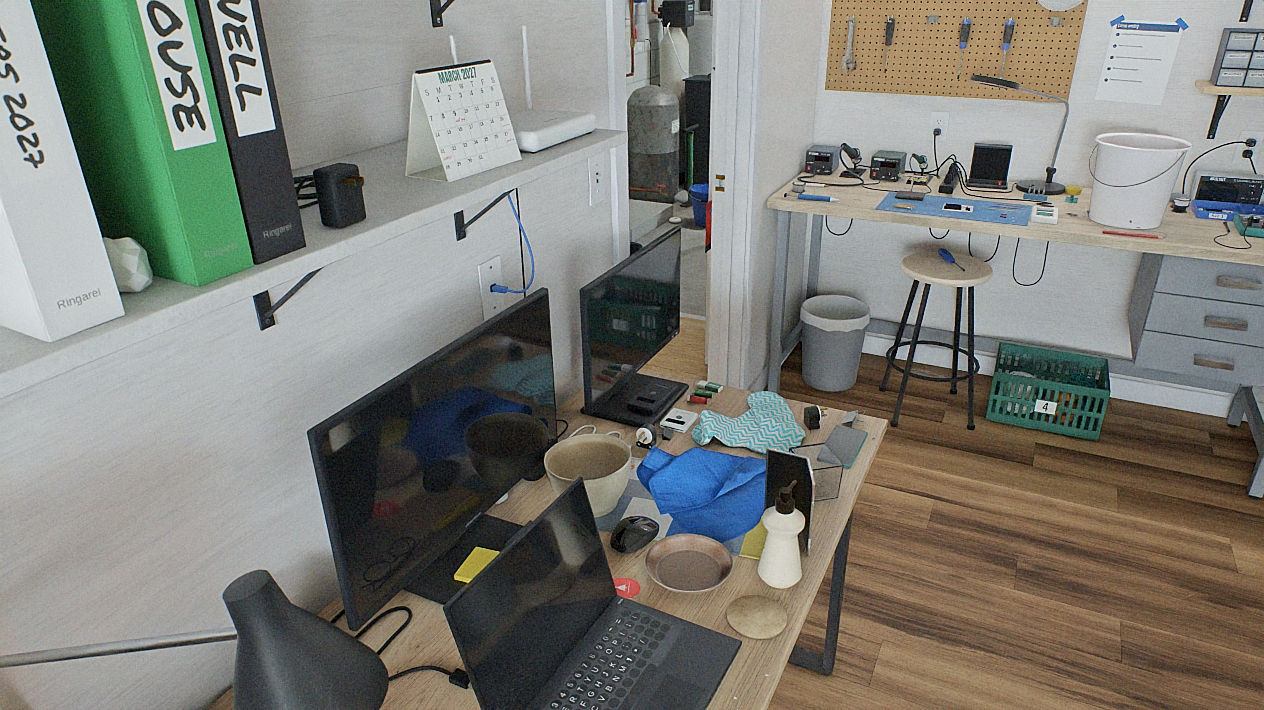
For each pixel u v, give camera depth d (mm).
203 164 710
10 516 887
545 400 1524
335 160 1186
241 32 720
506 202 1607
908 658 2177
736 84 2763
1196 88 2910
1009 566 2500
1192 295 2619
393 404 1144
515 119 1290
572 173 1811
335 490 1072
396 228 912
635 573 1392
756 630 1264
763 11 2677
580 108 1792
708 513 1531
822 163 3385
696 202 5608
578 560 1243
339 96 1188
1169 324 2680
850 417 1830
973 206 2949
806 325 3452
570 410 1896
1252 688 2076
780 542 1321
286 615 719
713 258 3075
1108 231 2649
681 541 1443
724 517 1520
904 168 3354
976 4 3086
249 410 1145
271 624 707
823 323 3368
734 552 1432
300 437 1238
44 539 924
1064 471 2954
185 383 1048
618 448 1575
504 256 1633
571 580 1226
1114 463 2997
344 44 1179
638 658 1206
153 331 676
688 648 1222
